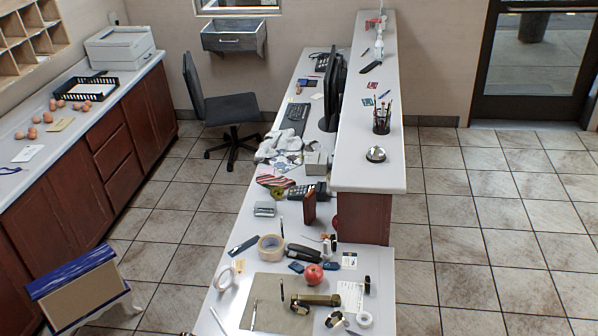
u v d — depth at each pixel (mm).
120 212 3326
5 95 2679
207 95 4291
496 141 3875
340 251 1891
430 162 3673
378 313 1633
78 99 2966
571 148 3732
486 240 2932
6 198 2155
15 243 2245
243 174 3672
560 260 2764
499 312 2485
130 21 3975
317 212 2101
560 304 2507
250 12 3844
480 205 3213
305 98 3065
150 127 3570
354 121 2161
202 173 3713
